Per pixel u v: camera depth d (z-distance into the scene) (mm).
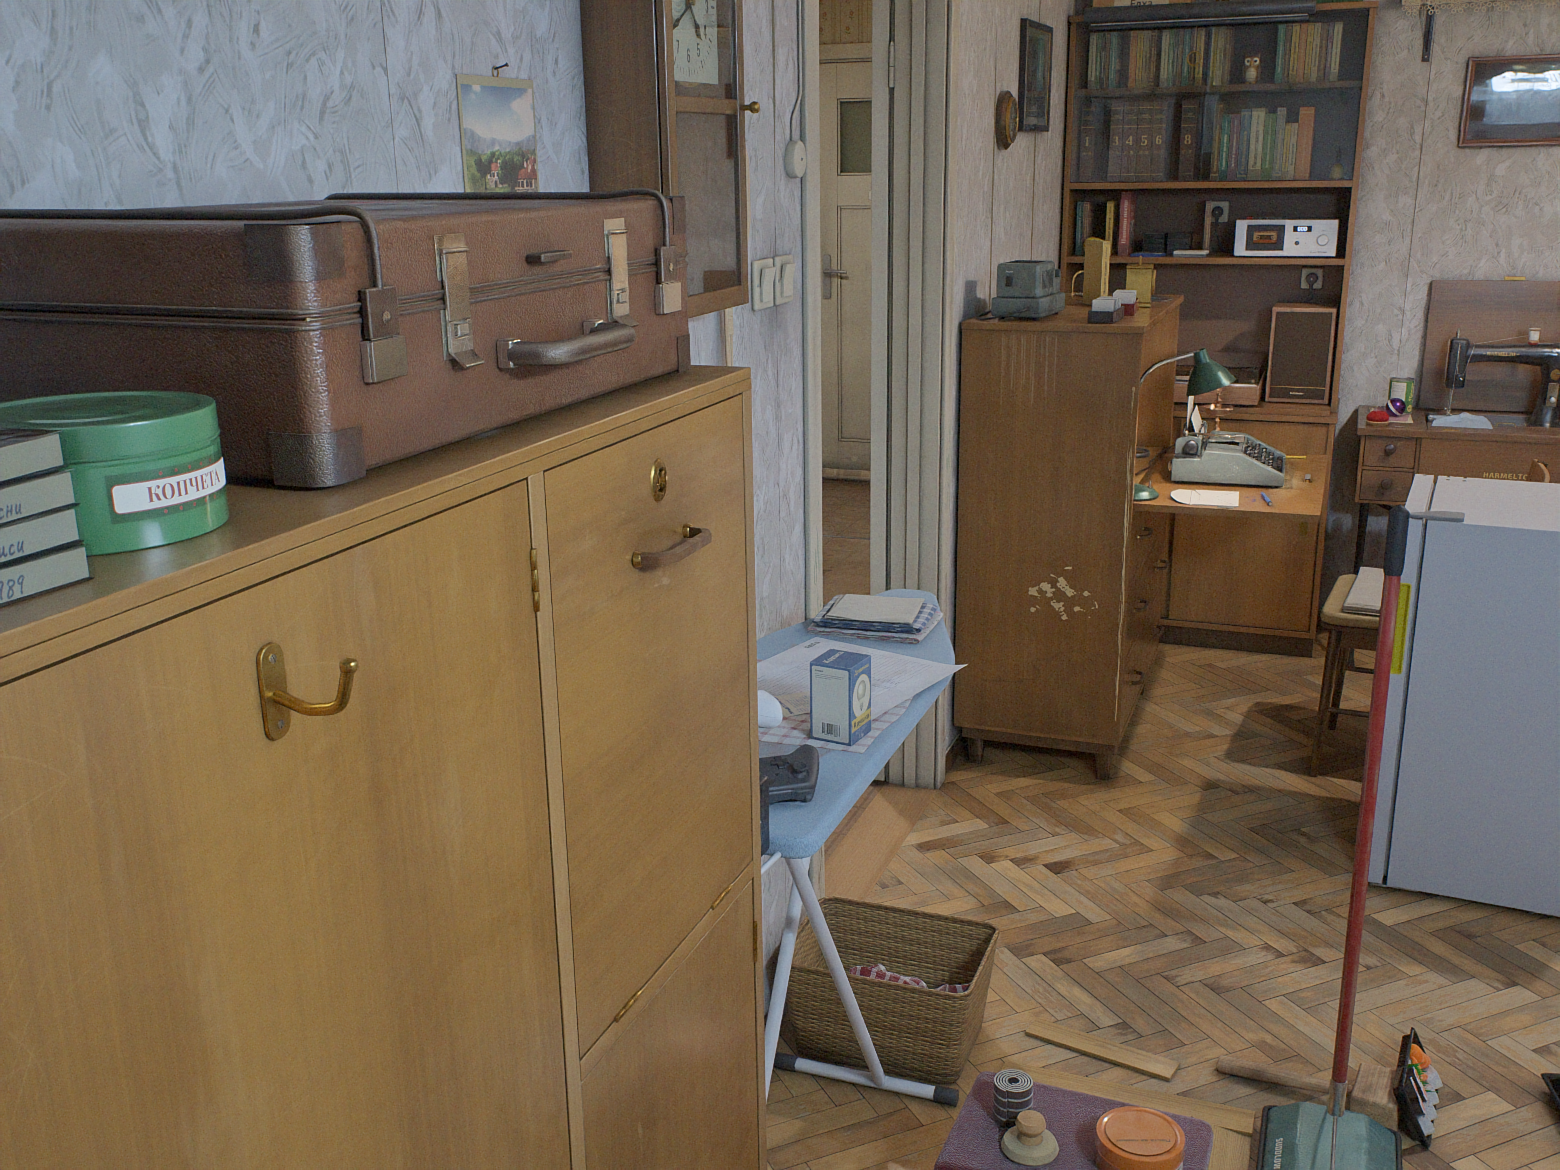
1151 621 4299
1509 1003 2885
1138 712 4391
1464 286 4683
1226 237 4905
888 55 3394
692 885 1323
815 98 2559
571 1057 1126
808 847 1707
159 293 856
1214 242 4923
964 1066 2693
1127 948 3096
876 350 3592
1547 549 2992
